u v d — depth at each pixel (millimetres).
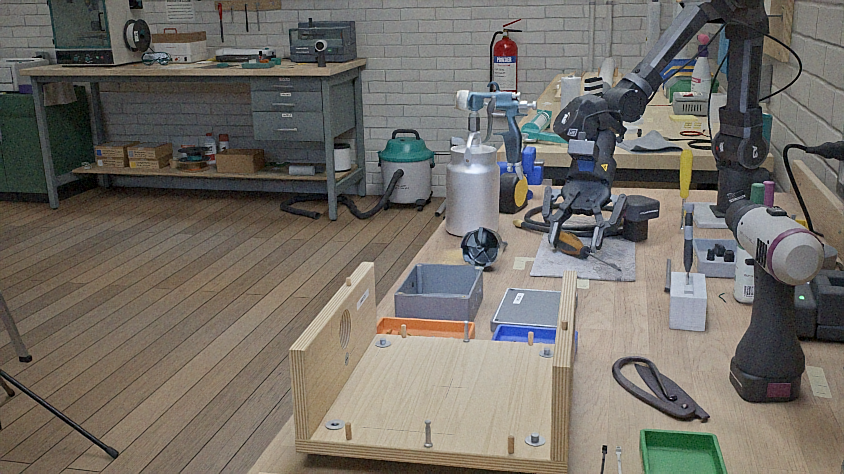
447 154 5312
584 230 1496
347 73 5094
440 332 1077
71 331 3456
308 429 774
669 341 1045
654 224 1547
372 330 990
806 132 1839
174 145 5835
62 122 5624
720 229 1506
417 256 1397
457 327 1072
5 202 5640
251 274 4094
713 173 2168
